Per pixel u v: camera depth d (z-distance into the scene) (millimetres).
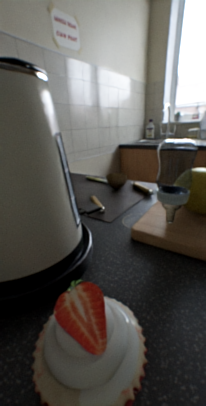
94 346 95
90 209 300
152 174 1650
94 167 1516
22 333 162
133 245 272
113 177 488
